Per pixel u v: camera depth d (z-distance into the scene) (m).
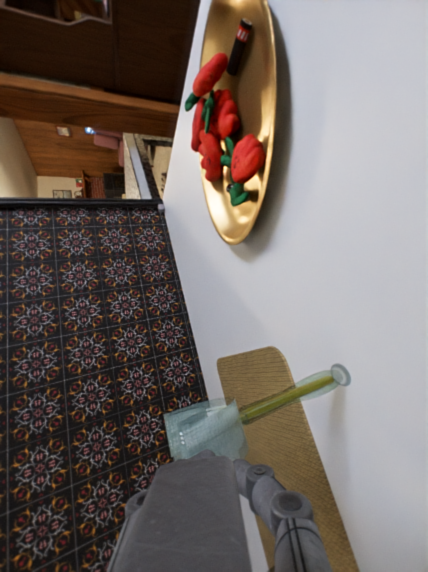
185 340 0.638
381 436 0.192
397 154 0.155
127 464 0.499
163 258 0.708
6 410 0.467
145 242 0.708
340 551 0.245
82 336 0.560
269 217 0.284
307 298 0.245
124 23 0.951
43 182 6.211
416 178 0.148
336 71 0.185
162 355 0.604
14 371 0.494
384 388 0.184
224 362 0.463
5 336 0.510
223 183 0.372
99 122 1.179
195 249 0.541
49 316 0.552
